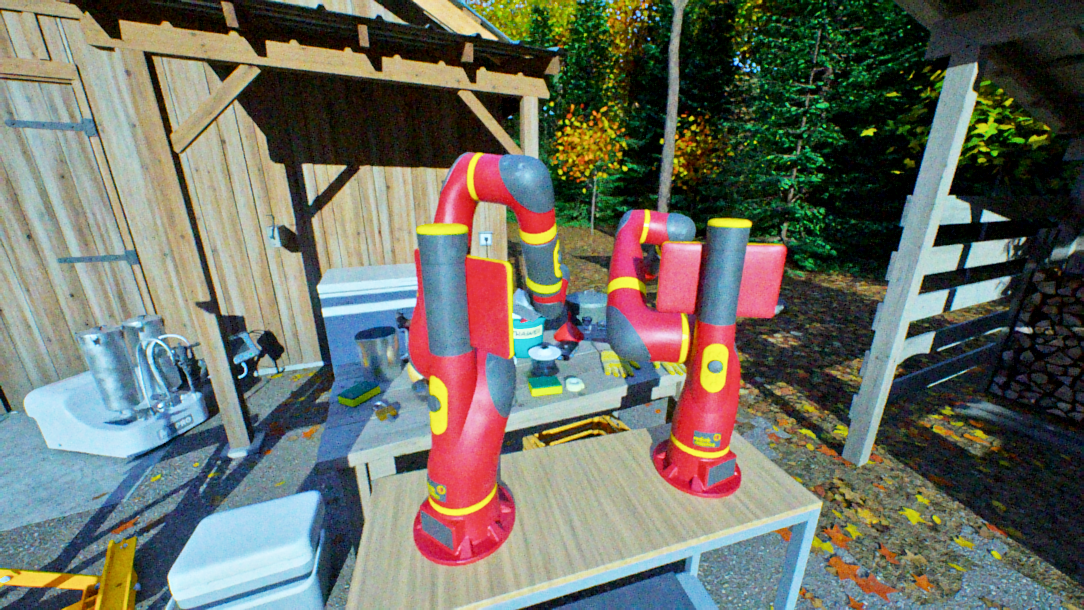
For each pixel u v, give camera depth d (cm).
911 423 243.1
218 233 267.7
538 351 135.8
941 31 157.8
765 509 81.5
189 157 250.8
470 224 85.5
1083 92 217.2
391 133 296.2
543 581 66.2
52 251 235.8
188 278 183.2
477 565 68.9
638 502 83.2
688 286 83.3
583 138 1215.4
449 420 66.1
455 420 66.2
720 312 78.5
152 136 165.2
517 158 76.8
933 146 162.3
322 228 292.2
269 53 174.4
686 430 86.5
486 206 342.9
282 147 270.0
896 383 217.3
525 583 65.8
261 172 268.8
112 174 237.9
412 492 85.6
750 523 78.1
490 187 78.8
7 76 210.7
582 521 78.3
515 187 76.4
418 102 297.0
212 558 115.7
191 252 181.1
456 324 62.5
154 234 253.6
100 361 195.1
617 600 113.0
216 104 172.9
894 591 140.3
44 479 192.4
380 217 308.6
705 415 83.8
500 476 90.5
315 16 169.4
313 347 313.2
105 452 205.9
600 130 1228.5
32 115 218.2
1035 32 136.1
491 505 74.0
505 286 57.7
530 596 65.9
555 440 177.8
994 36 144.9
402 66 197.5
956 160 161.6
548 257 90.1
